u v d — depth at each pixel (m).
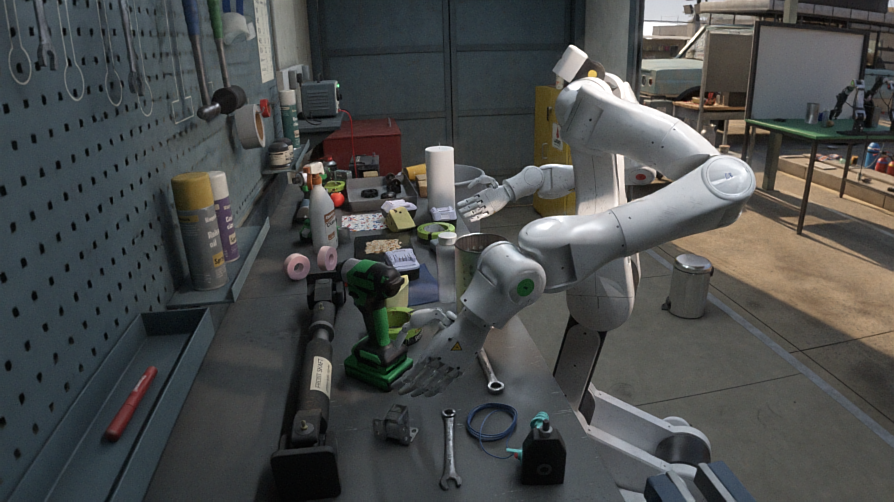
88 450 0.531
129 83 0.691
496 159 4.828
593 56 4.327
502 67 4.538
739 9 7.565
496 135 4.747
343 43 4.244
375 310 0.938
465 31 4.377
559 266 0.799
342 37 4.226
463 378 0.990
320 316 1.085
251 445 0.822
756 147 7.711
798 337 2.715
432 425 0.868
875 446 1.894
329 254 1.449
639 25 3.579
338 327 1.178
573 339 1.316
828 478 1.774
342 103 4.417
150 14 0.853
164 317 0.758
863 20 7.295
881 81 4.215
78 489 0.477
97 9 0.659
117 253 0.701
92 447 0.536
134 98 0.785
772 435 2.024
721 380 2.399
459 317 0.807
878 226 4.338
